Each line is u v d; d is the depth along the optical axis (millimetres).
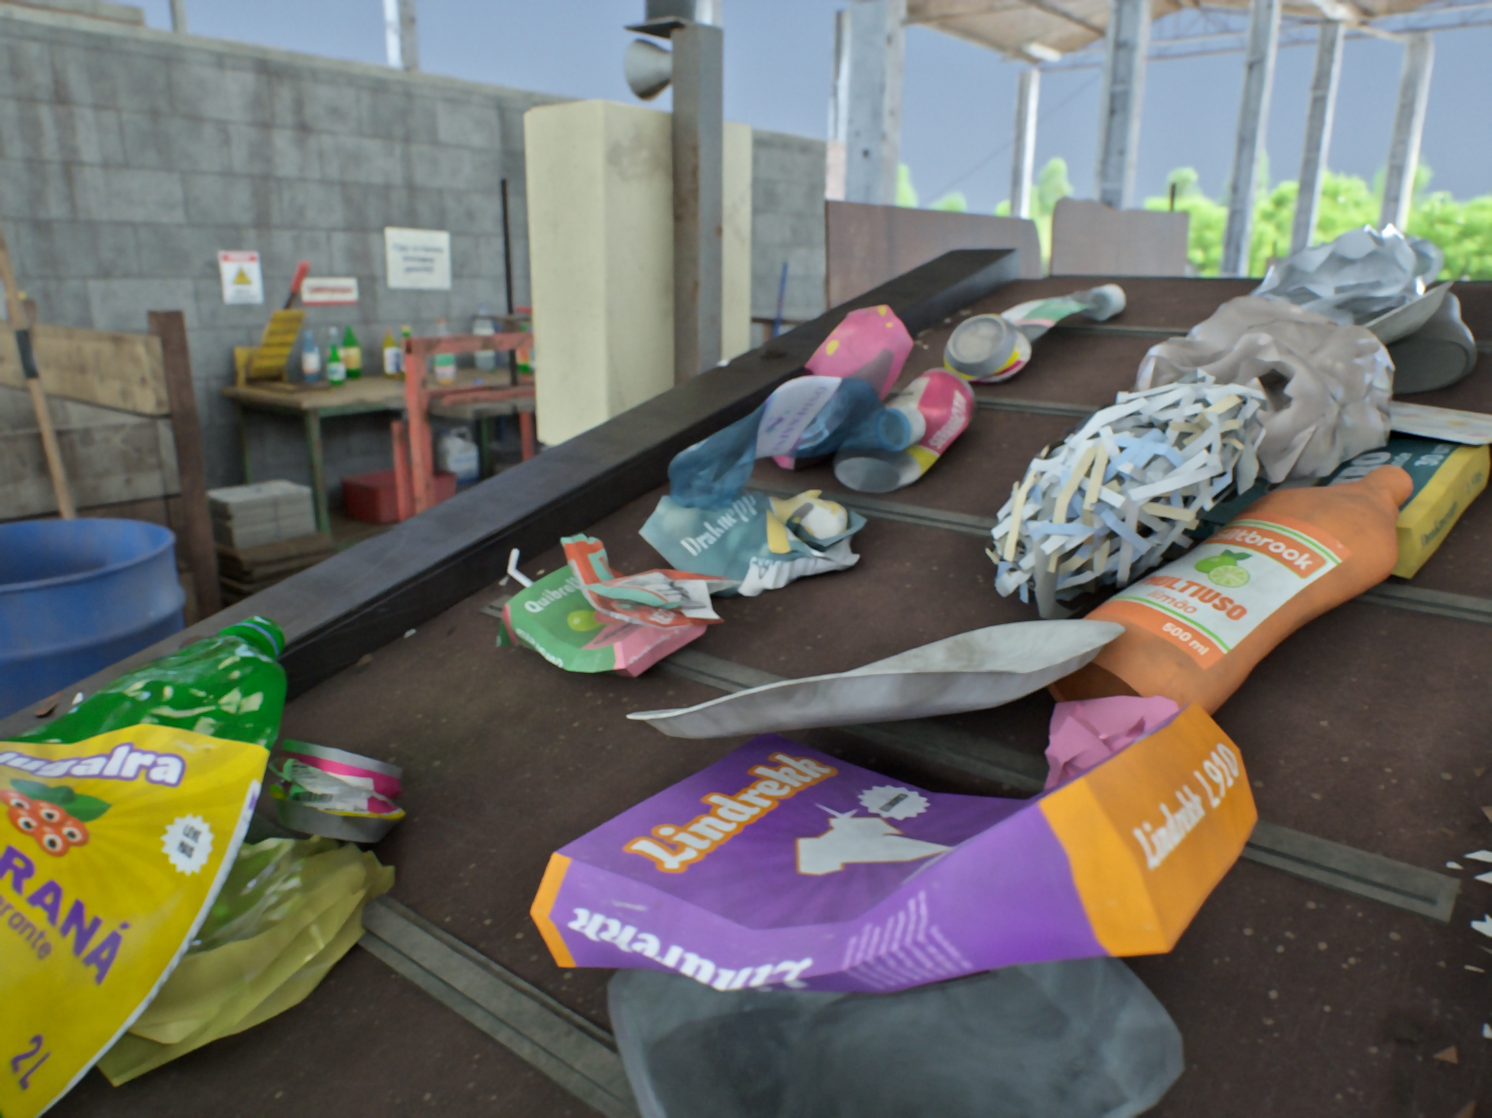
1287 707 503
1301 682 519
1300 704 504
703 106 1374
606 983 415
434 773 557
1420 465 637
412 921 458
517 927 449
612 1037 390
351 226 4753
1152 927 258
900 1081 359
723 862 362
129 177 4030
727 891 344
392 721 608
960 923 275
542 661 644
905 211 1762
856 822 403
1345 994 364
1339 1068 340
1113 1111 339
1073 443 523
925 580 664
